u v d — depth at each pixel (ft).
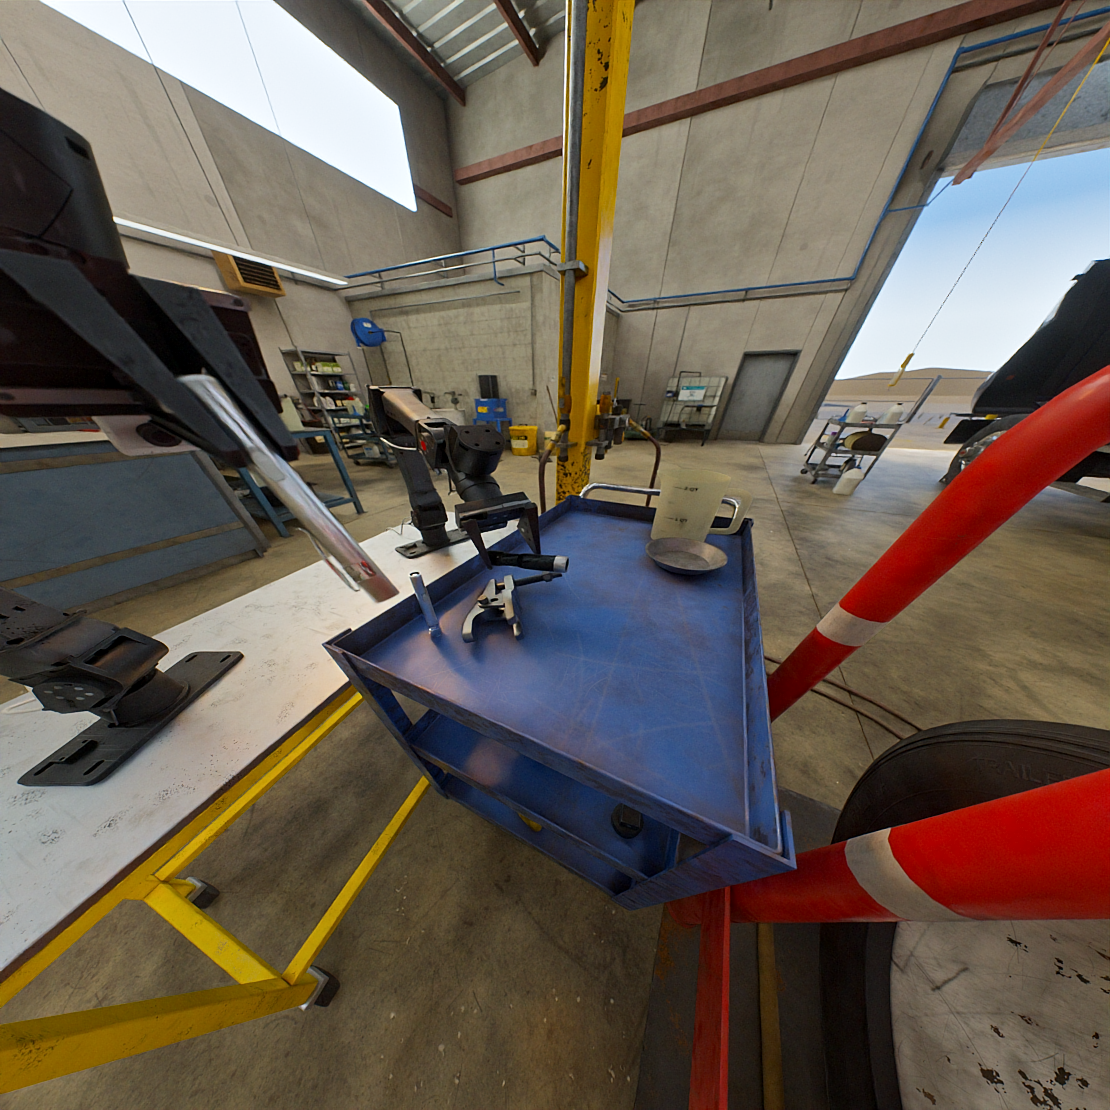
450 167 21.132
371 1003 1.844
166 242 12.431
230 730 1.208
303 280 16.373
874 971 1.558
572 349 3.014
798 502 10.350
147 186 11.702
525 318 14.966
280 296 14.947
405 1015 1.809
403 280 20.745
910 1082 1.320
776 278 18.038
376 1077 1.645
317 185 15.719
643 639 1.472
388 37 16.005
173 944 2.038
